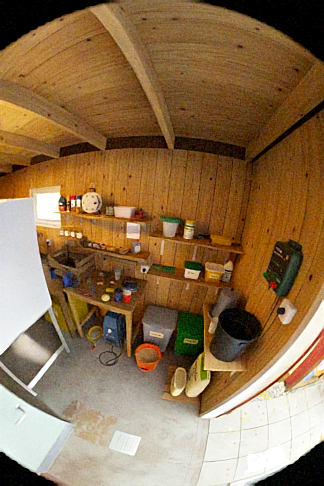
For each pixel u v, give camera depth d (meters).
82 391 1.092
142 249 1.733
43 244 2.099
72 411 0.820
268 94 0.364
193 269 1.437
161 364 1.609
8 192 2.013
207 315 1.159
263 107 0.494
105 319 1.739
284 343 0.460
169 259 1.698
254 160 1.124
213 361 0.753
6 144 0.778
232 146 1.159
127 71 0.422
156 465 0.369
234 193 1.313
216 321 0.996
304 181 0.466
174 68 0.389
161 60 0.336
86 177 1.592
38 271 1.055
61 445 0.353
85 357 1.535
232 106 0.611
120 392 1.189
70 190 1.693
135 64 0.298
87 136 1.100
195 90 0.552
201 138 1.208
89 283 1.615
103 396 1.101
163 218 1.338
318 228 0.392
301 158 0.452
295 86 0.187
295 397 0.747
